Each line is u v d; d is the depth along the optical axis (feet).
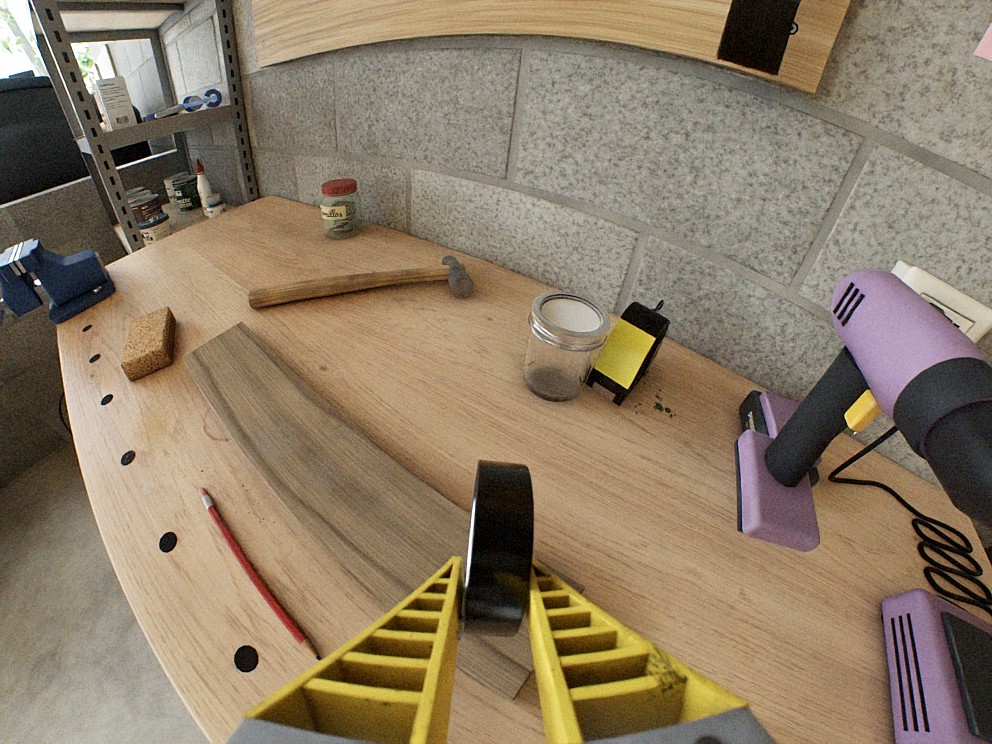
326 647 0.577
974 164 0.500
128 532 0.635
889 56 0.510
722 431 1.130
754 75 0.729
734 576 0.744
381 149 1.810
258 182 2.741
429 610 0.310
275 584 0.654
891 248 0.768
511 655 0.573
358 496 0.803
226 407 0.933
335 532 0.726
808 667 0.538
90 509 2.791
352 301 1.488
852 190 0.773
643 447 1.060
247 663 0.510
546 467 0.986
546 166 1.401
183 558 0.636
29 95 2.079
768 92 0.777
